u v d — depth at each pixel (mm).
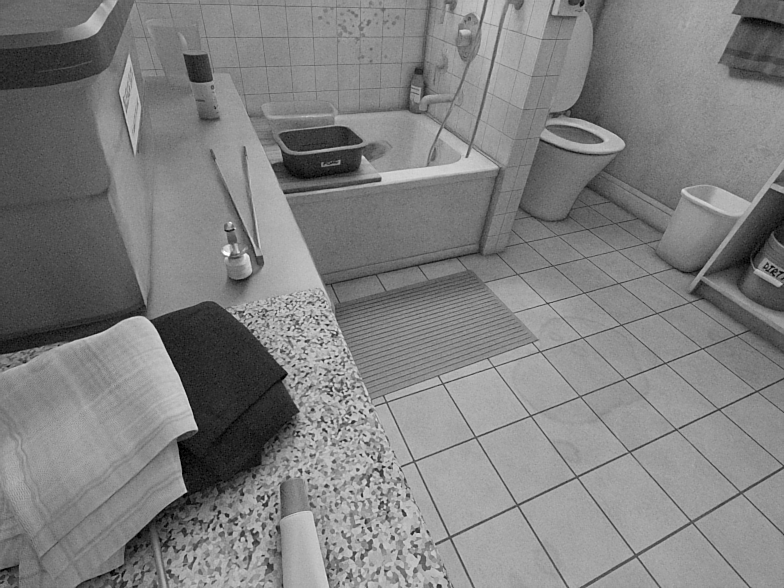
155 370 222
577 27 1872
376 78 1925
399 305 1555
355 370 276
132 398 210
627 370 1379
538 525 986
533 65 1331
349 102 1948
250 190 518
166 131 682
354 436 239
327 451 231
